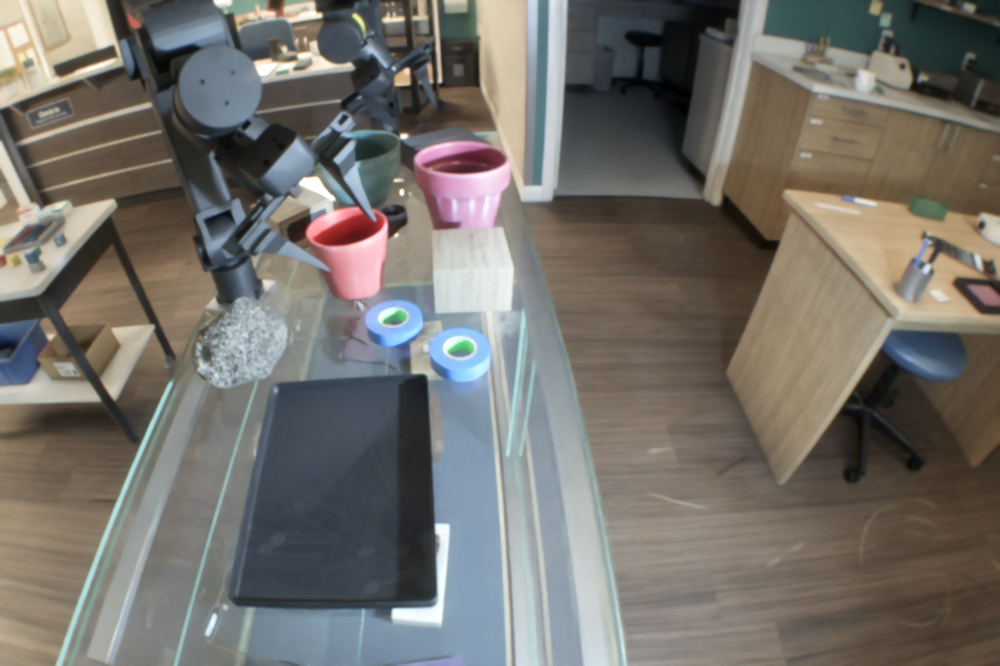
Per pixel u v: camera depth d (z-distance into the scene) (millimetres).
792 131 1776
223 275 674
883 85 1637
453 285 625
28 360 1899
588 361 1871
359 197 464
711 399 1662
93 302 2682
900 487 1265
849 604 1081
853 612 1063
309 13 4014
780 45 1843
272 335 589
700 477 1463
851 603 1081
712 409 1632
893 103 1463
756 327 1495
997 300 787
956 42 1490
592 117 3741
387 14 4188
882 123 1564
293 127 3063
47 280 1361
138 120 3053
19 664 1316
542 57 2188
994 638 857
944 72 1626
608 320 2013
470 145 743
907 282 822
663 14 3501
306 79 2823
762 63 1852
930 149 1560
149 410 2009
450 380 576
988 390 1149
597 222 2554
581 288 2178
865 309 959
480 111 4020
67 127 3075
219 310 715
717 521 1352
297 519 476
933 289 850
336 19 584
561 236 2489
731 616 1158
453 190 674
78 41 5237
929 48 1575
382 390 574
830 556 1189
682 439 1571
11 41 2916
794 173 1864
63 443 1949
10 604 1463
